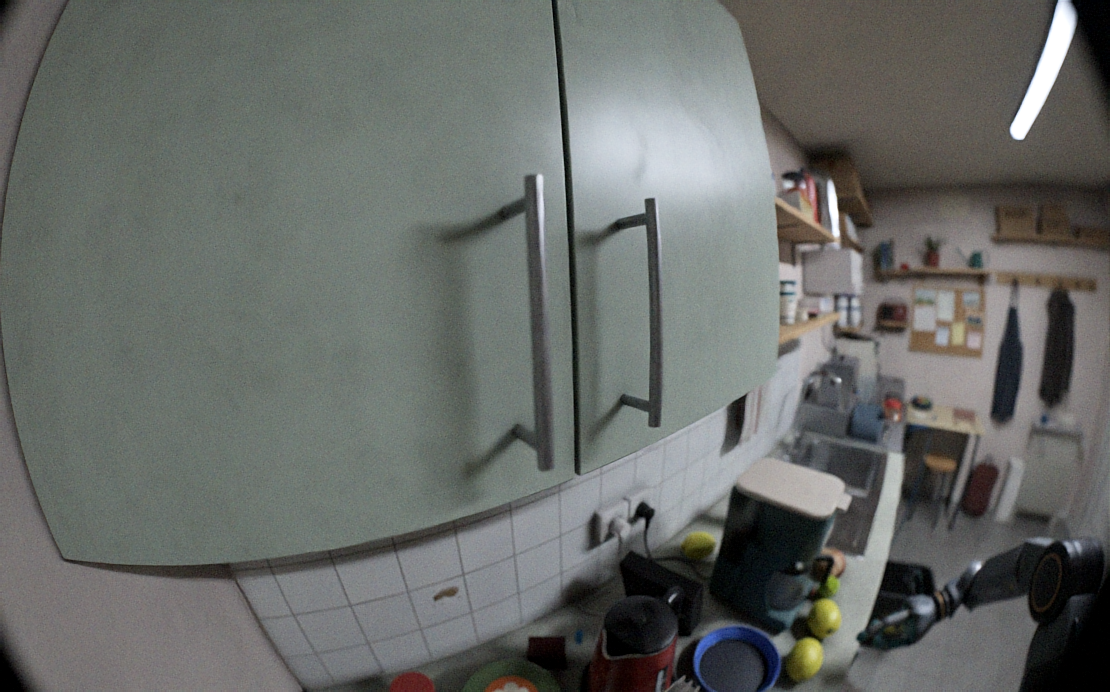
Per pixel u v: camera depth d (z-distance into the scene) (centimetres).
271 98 12.1
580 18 21.7
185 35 8.1
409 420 17.6
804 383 116.2
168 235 10.1
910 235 157.4
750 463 113.1
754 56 80.6
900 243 166.3
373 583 44.5
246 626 29.8
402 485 17.5
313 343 14.8
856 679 57.8
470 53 17.6
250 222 12.6
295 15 11.6
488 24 17.9
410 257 17.1
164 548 9.4
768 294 40.5
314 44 12.7
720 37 34.2
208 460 11.7
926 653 43.3
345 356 15.7
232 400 12.5
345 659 40.6
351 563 42.7
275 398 13.8
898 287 172.5
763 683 34.8
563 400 22.9
